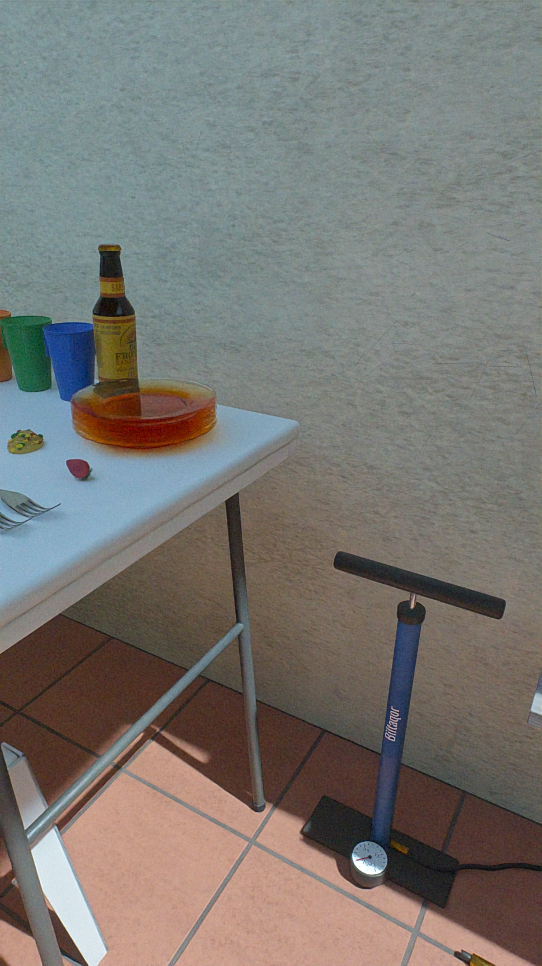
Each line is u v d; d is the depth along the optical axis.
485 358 0.924
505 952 0.977
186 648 1.506
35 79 1.136
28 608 0.551
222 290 1.102
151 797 1.211
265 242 1.029
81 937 0.909
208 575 1.378
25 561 0.576
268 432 0.889
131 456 0.802
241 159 0.999
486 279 0.885
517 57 0.776
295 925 1.007
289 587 1.274
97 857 1.101
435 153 0.859
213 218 1.060
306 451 1.136
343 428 1.082
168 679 1.499
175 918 1.013
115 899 1.038
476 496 1.007
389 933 0.999
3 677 1.495
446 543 1.064
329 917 1.019
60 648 1.591
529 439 0.935
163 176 1.078
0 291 1.379
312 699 1.357
